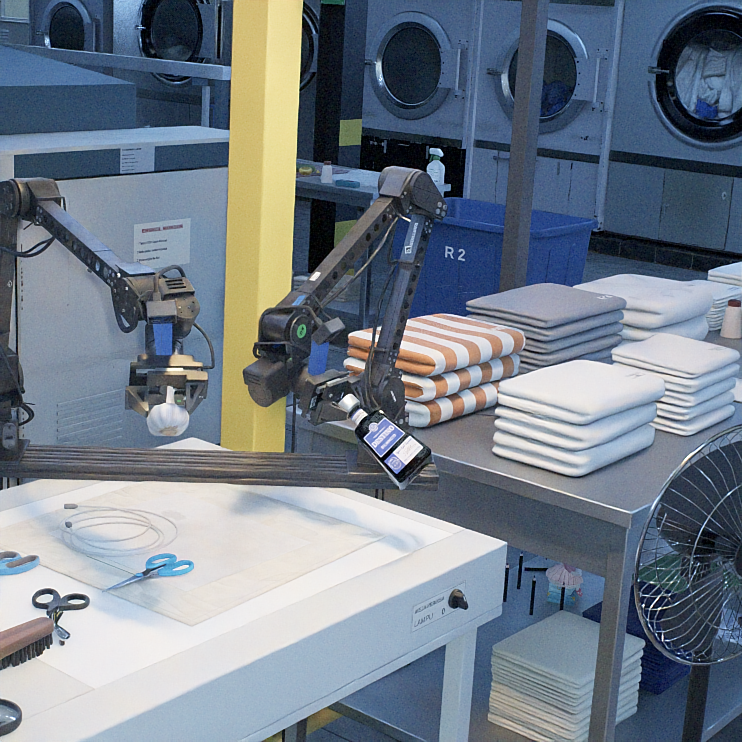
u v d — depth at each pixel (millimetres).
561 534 2830
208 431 5227
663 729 3256
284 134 2841
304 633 2094
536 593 3966
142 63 5673
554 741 3141
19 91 4714
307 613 2161
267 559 2352
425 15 11455
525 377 2985
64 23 14953
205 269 5041
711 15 9928
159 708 1871
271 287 2905
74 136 4772
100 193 4596
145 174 4731
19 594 2172
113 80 5081
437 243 6896
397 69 12387
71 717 1819
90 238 2294
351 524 2527
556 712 3122
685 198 10334
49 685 1898
